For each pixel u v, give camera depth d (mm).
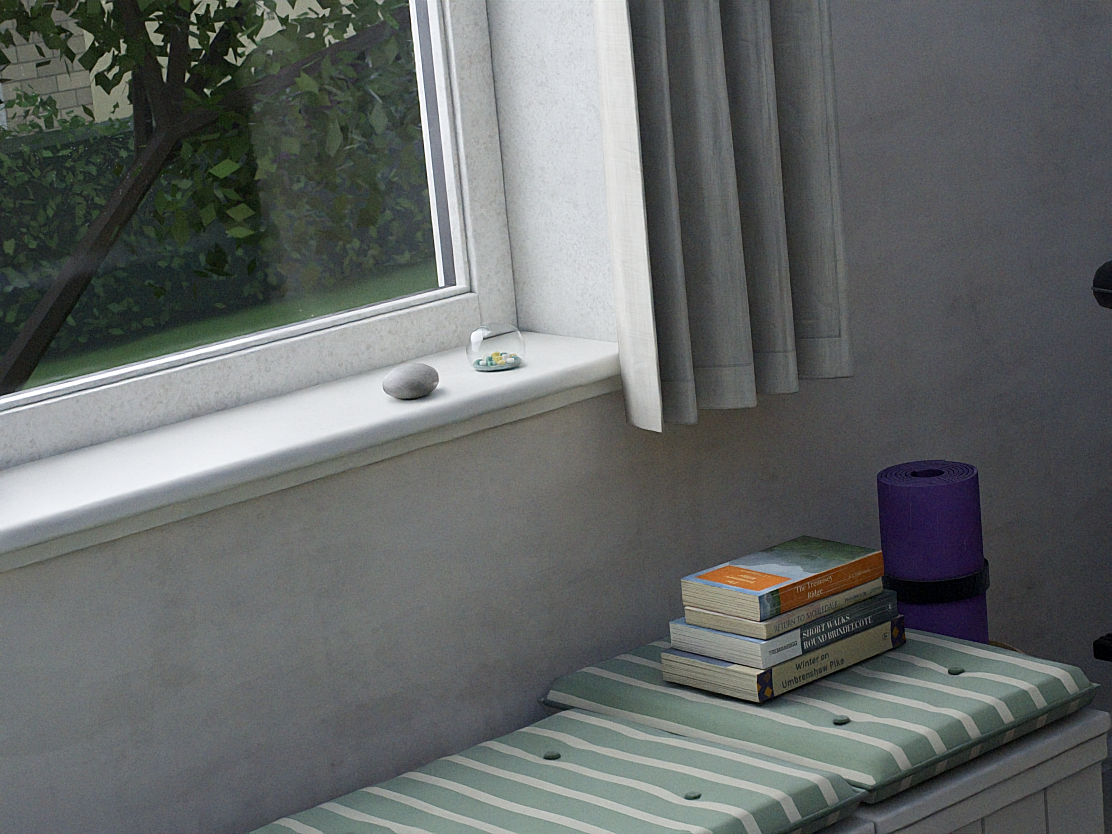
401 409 2807
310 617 2775
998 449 3458
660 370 2942
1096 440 3587
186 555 2668
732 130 2985
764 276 3011
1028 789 2765
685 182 2947
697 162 2937
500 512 2926
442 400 2829
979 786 2705
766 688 2794
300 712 2779
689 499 3109
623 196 2884
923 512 3035
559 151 3026
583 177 3008
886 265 3285
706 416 3113
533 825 2549
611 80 2860
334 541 2785
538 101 3033
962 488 3038
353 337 2984
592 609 3029
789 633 2809
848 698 2792
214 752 2714
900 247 3299
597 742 2753
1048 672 2818
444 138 3068
